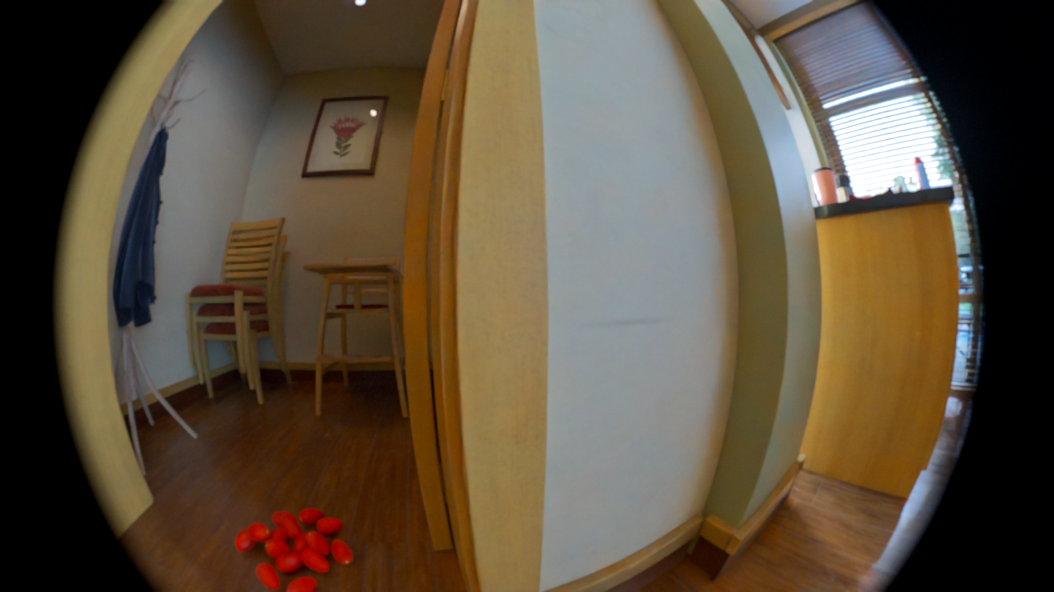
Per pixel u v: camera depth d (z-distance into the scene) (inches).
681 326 12.99
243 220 55.54
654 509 13.08
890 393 9.88
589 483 11.20
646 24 13.63
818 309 15.68
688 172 13.54
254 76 38.56
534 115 9.48
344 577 12.41
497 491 9.05
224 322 40.34
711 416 14.50
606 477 11.54
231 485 16.96
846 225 16.37
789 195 12.71
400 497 25.77
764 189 12.42
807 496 14.73
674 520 14.07
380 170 71.08
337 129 64.86
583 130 10.97
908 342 8.33
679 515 14.23
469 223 8.72
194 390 32.89
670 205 12.78
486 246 8.92
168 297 26.87
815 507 12.50
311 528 16.78
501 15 8.92
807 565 6.86
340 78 63.28
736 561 11.94
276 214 60.03
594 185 11.10
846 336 17.15
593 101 11.24
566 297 10.61
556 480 10.59
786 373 11.86
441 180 9.88
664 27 14.58
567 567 11.04
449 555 17.92
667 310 12.58
